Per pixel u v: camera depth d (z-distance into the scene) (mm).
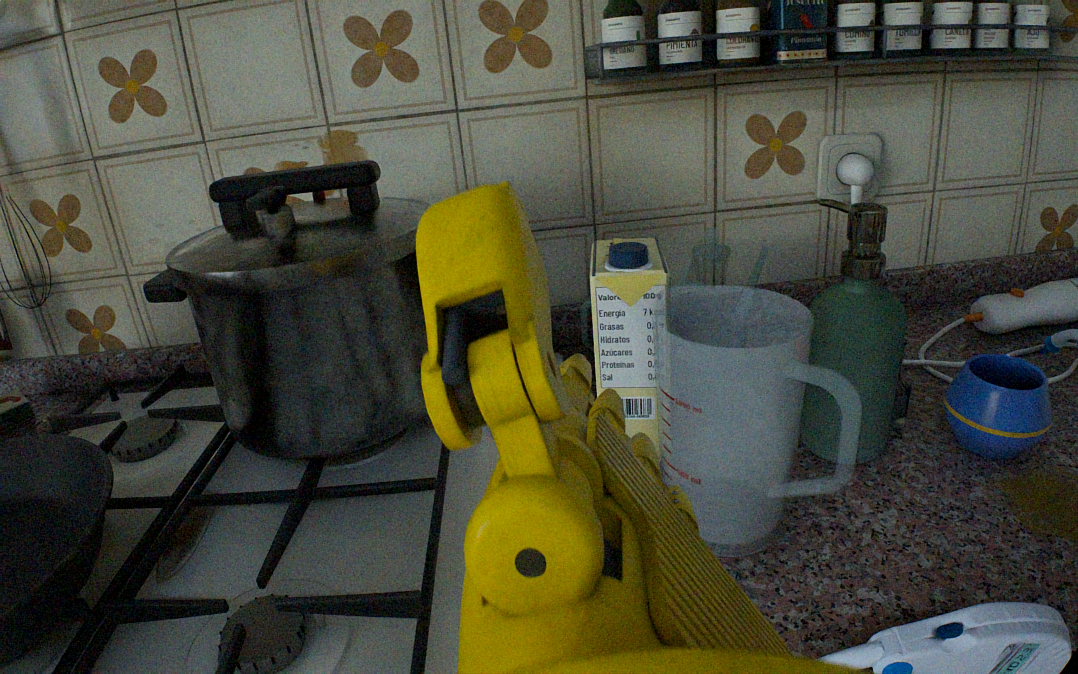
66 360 717
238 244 442
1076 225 724
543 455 78
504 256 87
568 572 68
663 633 66
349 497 487
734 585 115
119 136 645
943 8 577
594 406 213
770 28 591
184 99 635
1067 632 245
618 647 62
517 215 96
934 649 250
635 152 674
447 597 381
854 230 426
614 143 670
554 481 73
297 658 341
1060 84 658
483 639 71
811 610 346
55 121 635
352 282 438
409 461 528
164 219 680
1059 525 362
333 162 665
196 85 631
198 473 499
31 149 644
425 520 454
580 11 621
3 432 641
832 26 599
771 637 108
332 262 417
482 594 71
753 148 677
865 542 390
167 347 725
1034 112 670
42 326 721
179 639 356
